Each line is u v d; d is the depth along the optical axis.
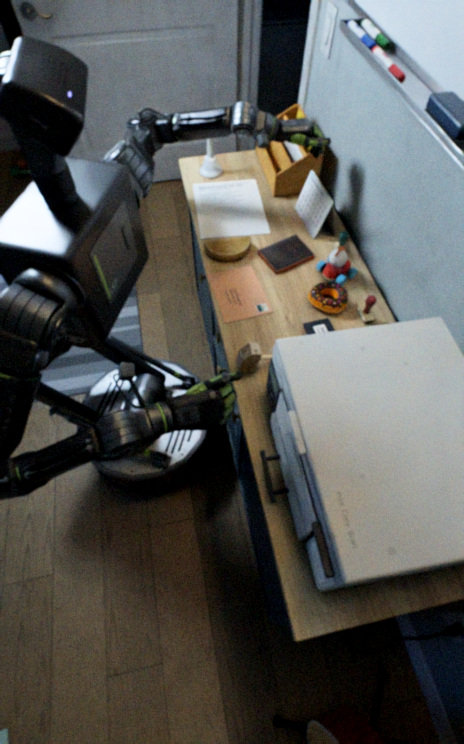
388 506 0.591
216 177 1.356
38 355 0.664
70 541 1.495
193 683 1.274
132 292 2.144
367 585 0.713
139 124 1.040
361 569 0.547
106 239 0.749
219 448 1.689
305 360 0.727
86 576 1.434
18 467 0.678
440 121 0.680
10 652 1.315
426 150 0.831
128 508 1.558
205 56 2.119
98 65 2.057
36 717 1.229
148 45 2.030
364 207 1.120
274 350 0.768
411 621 1.283
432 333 0.760
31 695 1.257
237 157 1.419
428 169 0.835
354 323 1.026
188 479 1.619
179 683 1.274
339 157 1.216
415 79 0.790
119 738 1.204
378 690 1.217
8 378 0.654
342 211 1.259
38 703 1.247
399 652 1.318
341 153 1.199
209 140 1.274
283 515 0.776
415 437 0.649
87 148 2.397
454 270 0.811
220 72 2.194
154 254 2.308
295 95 3.306
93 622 1.360
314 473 0.619
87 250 0.695
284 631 1.348
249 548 1.484
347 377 0.708
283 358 0.730
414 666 1.288
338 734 0.950
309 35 1.237
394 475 0.616
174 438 1.446
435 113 0.688
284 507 0.784
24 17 1.845
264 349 0.982
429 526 0.576
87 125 2.283
